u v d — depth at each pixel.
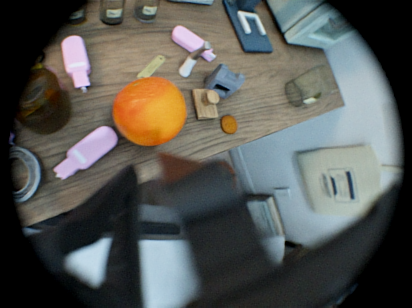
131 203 0.090
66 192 0.223
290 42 0.482
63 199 0.220
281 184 1.112
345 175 0.724
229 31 0.403
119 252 0.075
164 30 0.323
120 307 0.052
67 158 0.214
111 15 0.251
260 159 1.202
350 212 0.745
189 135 0.319
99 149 0.232
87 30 0.257
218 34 0.385
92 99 0.253
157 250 0.348
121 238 0.079
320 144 0.817
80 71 0.232
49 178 0.215
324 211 0.869
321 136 0.800
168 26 0.328
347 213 0.760
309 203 0.971
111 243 0.079
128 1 0.295
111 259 0.074
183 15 0.349
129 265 0.071
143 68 0.295
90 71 0.255
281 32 0.509
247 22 0.419
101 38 0.267
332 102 0.594
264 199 1.187
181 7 0.349
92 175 0.241
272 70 0.454
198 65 0.348
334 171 0.760
